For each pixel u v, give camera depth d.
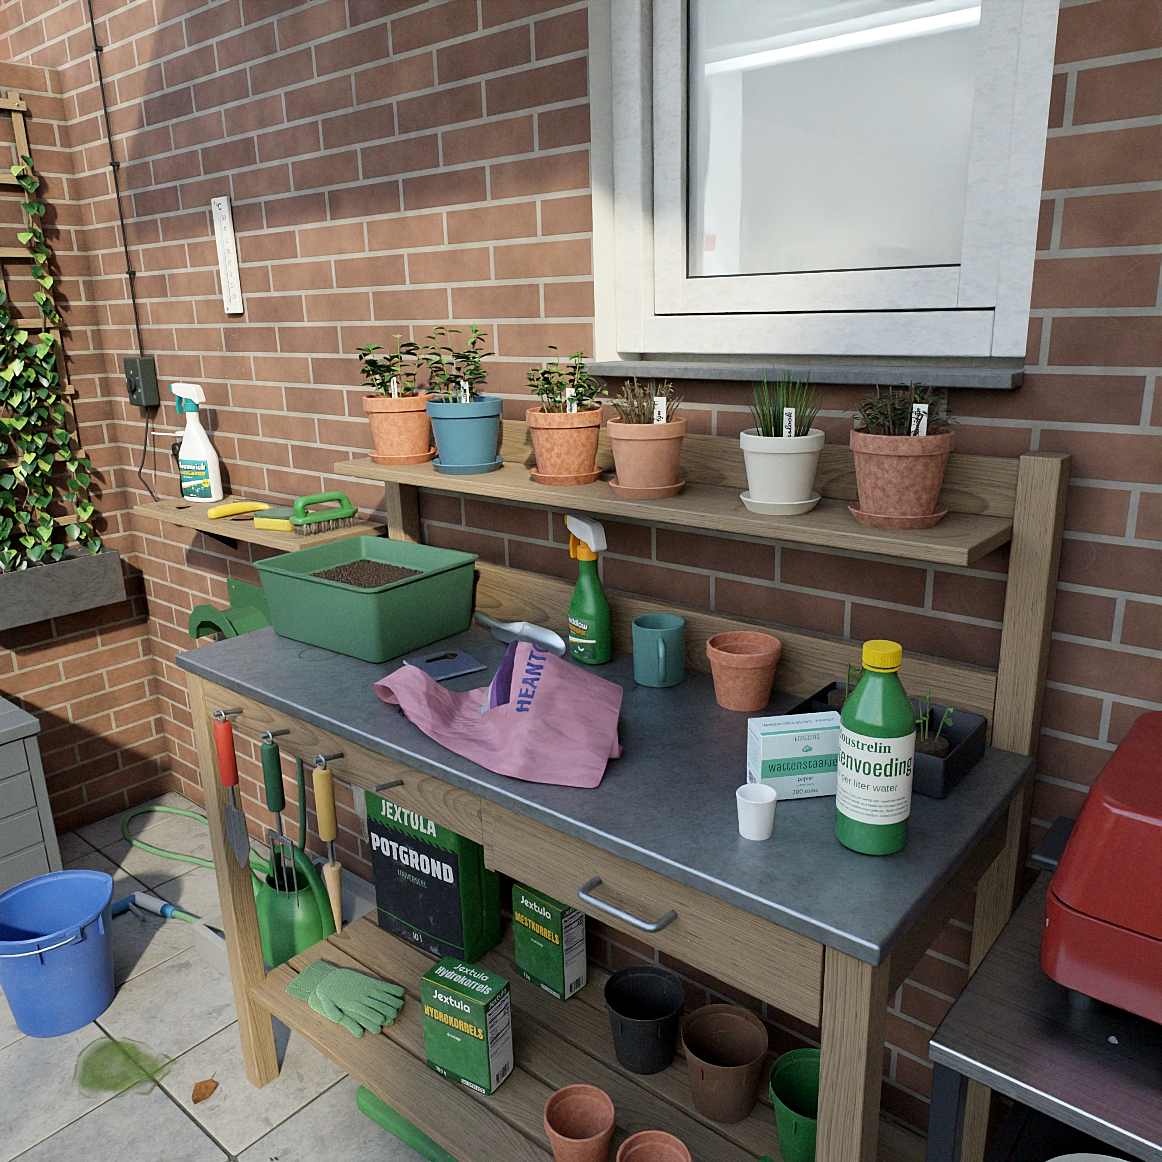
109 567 2.556
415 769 1.237
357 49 1.697
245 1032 1.775
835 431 1.277
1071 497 1.107
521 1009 1.674
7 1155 1.672
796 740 1.051
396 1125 1.678
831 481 1.275
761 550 1.393
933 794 1.064
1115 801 0.825
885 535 1.075
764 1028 1.450
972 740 1.109
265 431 2.164
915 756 1.067
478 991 1.471
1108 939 0.825
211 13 1.944
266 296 2.043
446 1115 1.456
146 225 2.295
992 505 1.147
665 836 1.005
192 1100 1.768
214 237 2.120
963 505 1.169
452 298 1.684
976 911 1.251
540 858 1.110
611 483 1.336
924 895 0.898
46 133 2.400
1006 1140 1.104
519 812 1.097
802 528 1.128
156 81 2.128
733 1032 1.500
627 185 1.458
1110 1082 0.803
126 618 2.750
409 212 1.705
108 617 2.710
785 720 1.081
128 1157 1.661
